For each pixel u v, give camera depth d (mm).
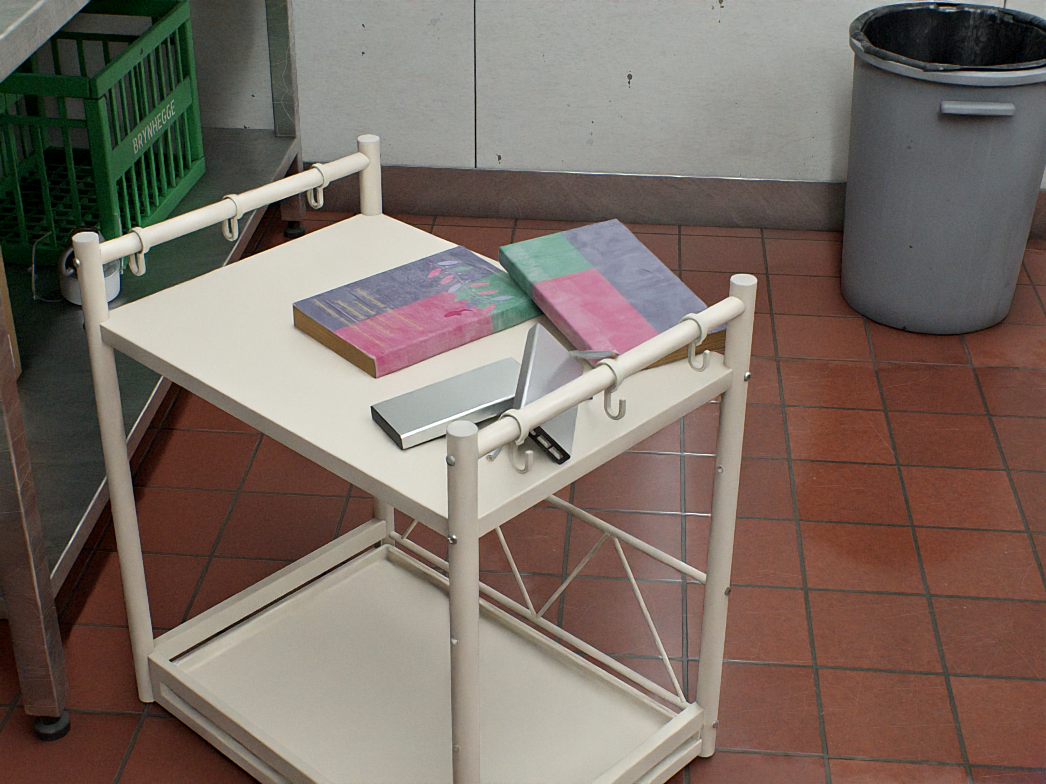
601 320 1557
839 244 2985
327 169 1776
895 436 2393
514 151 3012
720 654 1719
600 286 1603
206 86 2997
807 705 1870
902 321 2677
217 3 2915
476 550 1320
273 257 1750
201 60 2972
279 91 2847
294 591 2053
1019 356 2612
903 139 2520
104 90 2283
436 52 2927
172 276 2391
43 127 2726
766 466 2318
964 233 2567
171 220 1648
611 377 1382
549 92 2948
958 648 1963
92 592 2048
